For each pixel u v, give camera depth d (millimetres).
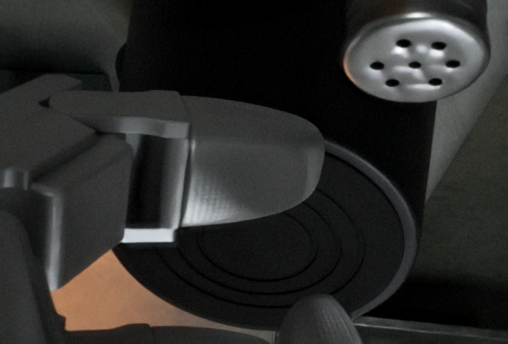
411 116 296
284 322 172
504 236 2523
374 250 296
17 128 149
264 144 170
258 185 172
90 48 401
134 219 173
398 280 308
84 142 150
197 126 166
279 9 291
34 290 113
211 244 304
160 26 309
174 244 306
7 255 115
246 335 206
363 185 274
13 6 378
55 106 159
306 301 174
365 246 295
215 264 313
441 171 477
